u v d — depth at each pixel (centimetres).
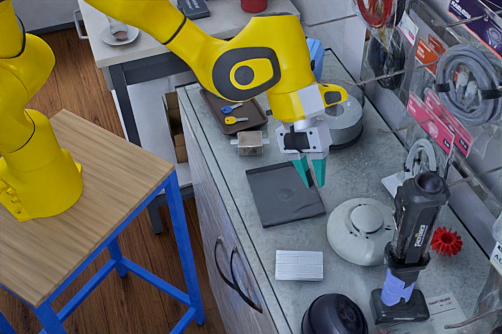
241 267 118.3
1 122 105.5
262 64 92.3
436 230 106.1
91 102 278.8
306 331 90.4
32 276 119.6
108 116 272.1
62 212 130.9
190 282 177.7
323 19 163.3
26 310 204.0
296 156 103.8
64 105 277.3
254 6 172.9
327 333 87.3
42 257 122.8
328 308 88.4
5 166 127.2
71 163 133.0
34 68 110.5
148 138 233.4
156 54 165.1
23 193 124.8
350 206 108.6
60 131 148.7
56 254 123.3
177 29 98.4
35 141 116.7
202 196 150.1
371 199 110.6
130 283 211.4
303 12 176.5
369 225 103.8
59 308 204.6
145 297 207.5
